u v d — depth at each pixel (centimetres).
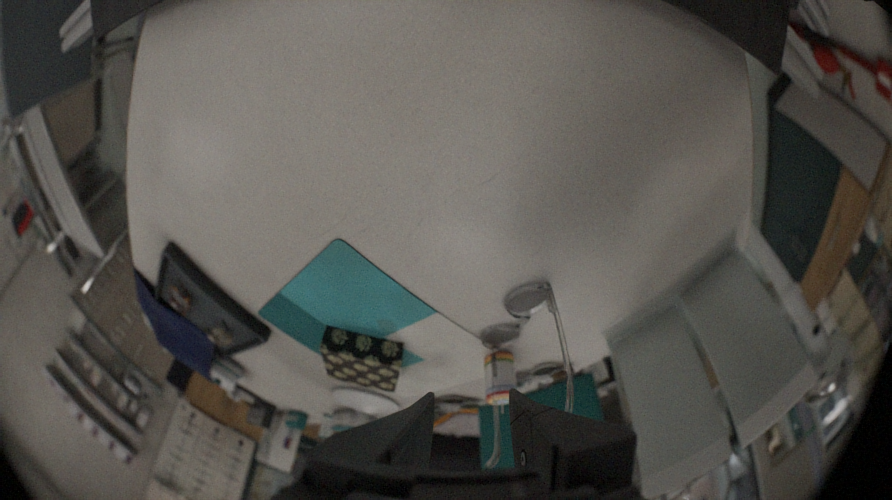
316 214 22.6
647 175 18.1
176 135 19.9
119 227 132.2
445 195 20.5
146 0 10.5
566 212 20.5
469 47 15.3
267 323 34.7
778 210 74.8
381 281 25.9
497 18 14.3
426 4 14.3
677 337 21.9
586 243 21.9
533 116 17.0
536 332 29.4
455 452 131.6
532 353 32.2
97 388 83.1
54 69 18.1
